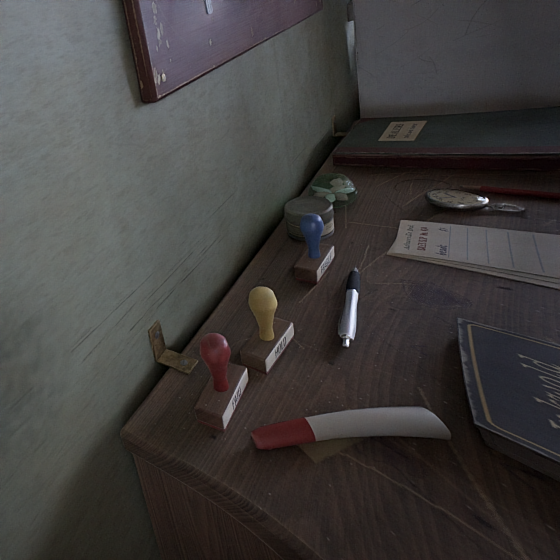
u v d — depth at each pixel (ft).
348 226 1.996
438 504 1.048
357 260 1.762
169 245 1.609
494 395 1.175
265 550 1.123
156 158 1.538
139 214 1.478
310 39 2.640
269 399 1.294
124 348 1.439
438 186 2.115
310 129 2.669
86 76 1.279
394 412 1.138
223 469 1.142
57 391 1.232
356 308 1.530
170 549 1.454
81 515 1.317
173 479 1.289
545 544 1.028
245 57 2.006
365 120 2.916
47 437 1.210
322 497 1.054
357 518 1.025
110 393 1.395
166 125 1.575
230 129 1.920
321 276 1.724
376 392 1.241
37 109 1.153
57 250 1.217
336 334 1.449
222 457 1.171
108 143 1.357
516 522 1.044
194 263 1.737
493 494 1.071
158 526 1.456
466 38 2.849
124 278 1.429
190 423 1.293
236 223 1.986
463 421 1.174
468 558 0.997
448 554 0.997
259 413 1.261
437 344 1.350
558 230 1.746
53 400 1.222
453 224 1.824
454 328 1.394
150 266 1.529
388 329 1.419
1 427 1.099
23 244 1.132
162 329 1.591
